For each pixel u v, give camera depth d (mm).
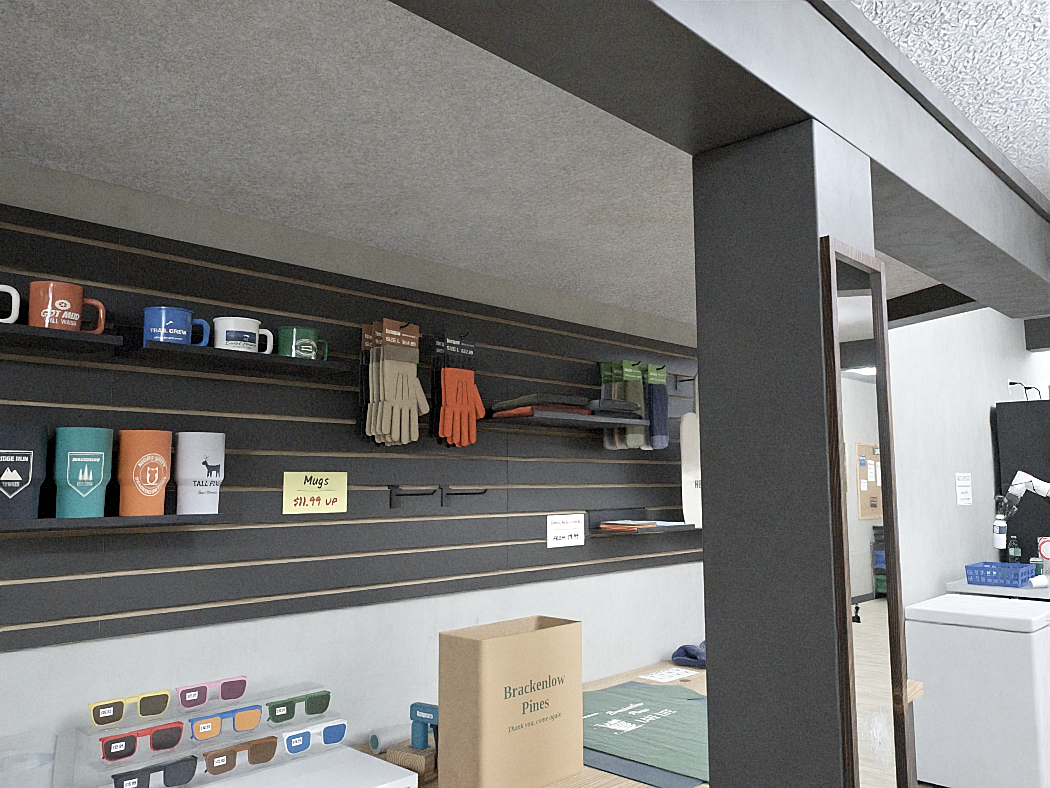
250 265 1758
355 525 1895
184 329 1515
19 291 1439
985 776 3796
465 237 2026
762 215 1248
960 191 1701
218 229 1733
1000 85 1602
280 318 1800
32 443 1319
